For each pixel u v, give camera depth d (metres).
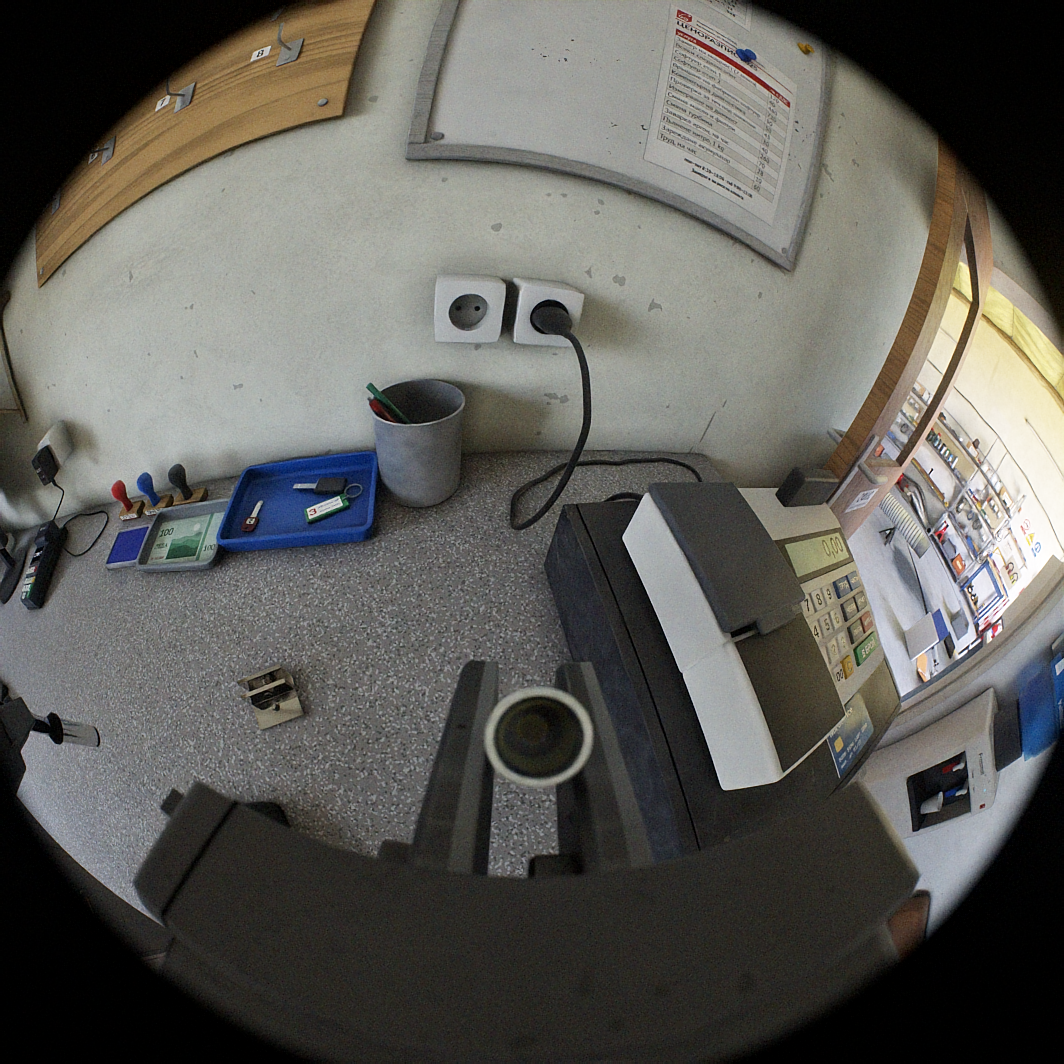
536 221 0.258
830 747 0.166
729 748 0.152
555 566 0.331
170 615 0.242
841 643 0.186
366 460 0.423
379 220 0.222
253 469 0.374
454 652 0.297
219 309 0.221
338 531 0.331
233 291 0.215
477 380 0.400
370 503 0.361
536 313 0.295
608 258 0.301
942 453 2.507
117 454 0.262
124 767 0.108
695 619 0.192
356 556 0.344
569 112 0.145
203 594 0.272
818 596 0.203
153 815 0.096
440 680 0.278
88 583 0.207
